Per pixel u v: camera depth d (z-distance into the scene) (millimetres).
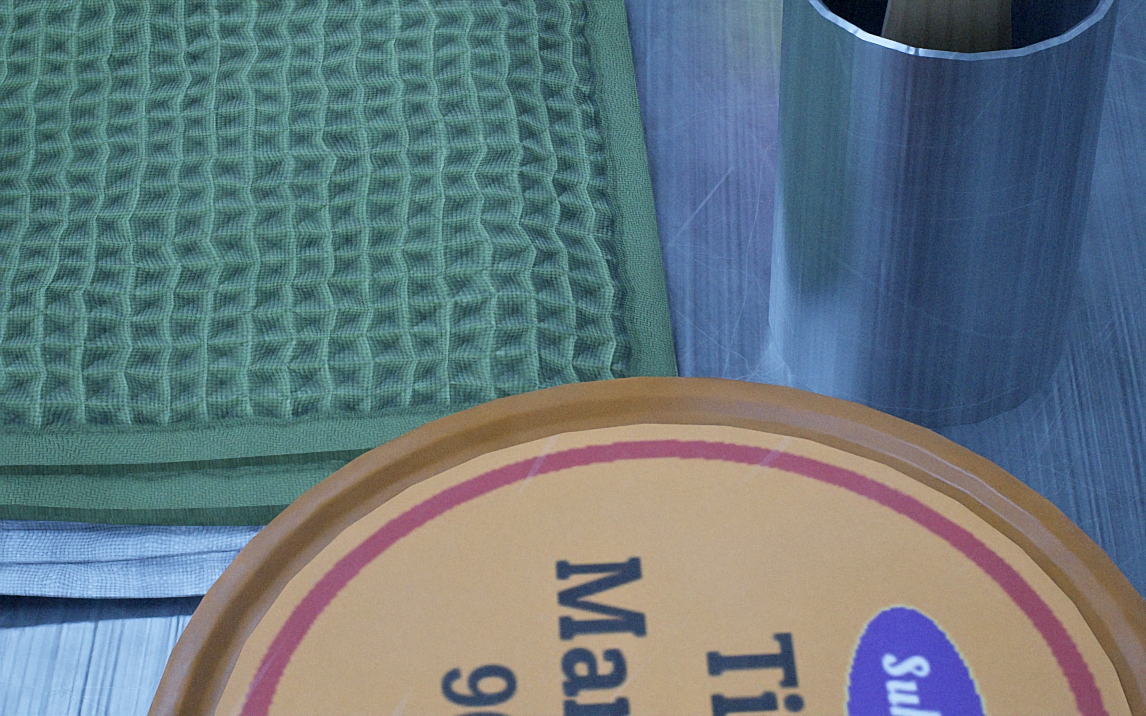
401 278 507
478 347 493
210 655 369
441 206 523
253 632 373
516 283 507
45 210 522
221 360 491
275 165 533
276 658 370
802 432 401
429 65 556
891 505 390
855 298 479
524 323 499
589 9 580
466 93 549
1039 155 454
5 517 468
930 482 393
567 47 569
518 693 365
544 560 383
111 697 451
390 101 547
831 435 401
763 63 578
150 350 493
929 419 494
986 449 491
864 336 484
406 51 560
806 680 366
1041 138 451
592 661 369
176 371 489
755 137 560
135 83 553
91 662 456
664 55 581
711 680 366
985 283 471
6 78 555
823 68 450
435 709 363
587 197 533
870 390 493
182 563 469
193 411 481
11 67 557
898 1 459
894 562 381
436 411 481
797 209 480
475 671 368
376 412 481
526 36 567
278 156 535
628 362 500
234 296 504
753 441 400
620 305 511
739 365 509
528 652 370
